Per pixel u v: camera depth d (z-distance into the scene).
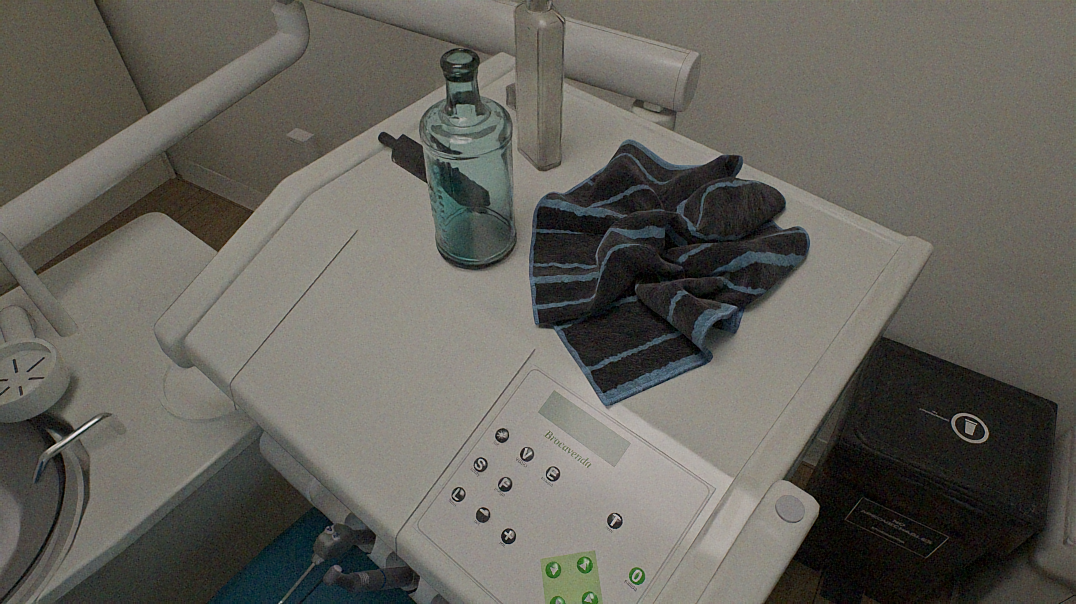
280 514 1.246
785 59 1.158
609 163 0.702
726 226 0.617
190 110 1.027
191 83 2.131
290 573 0.967
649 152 0.724
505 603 0.506
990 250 1.196
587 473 0.529
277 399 0.622
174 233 1.070
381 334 0.623
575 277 0.610
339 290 0.653
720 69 1.228
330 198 0.706
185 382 0.889
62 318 0.918
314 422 0.604
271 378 0.632
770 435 0.521
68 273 1.014
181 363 0.688
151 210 2.448
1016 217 1.137
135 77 2.278
